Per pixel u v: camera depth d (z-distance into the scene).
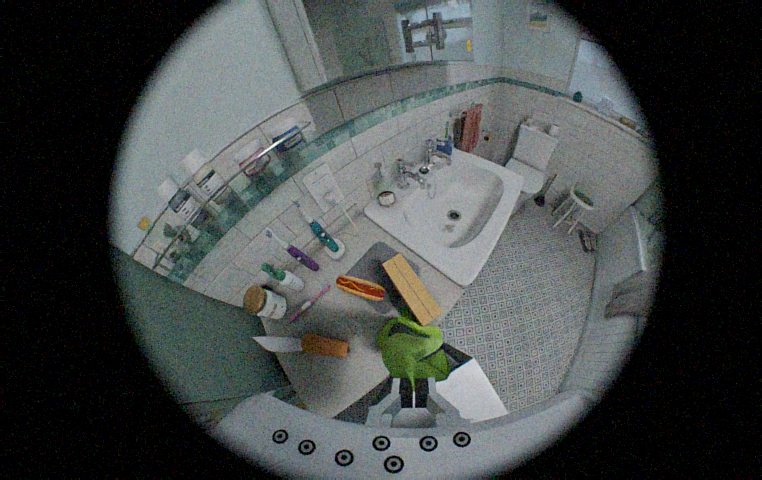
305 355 0.336
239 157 0.199
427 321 0.253
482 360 0.760
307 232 0.498
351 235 0.562
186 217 0.164
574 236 1.050
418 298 0.280
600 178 0.725
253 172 0.229
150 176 0.116
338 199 0.509
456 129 0.832
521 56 0.676
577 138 0.752
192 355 0.135
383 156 0.566
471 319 0.955
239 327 0.331
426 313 0.261
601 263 0.738
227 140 0.221
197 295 0.256
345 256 0.515
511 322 0.856
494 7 0.398
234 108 0.199
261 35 0.141
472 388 0.311
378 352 0.328
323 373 0.303
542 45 0.488
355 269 0.477
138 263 0.115
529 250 1.132
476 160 0.690
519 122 1.121
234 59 0.140
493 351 0.776
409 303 0.277
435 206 0.740
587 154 0.742
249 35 0.127
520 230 1.265
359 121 0.423
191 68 0.092
